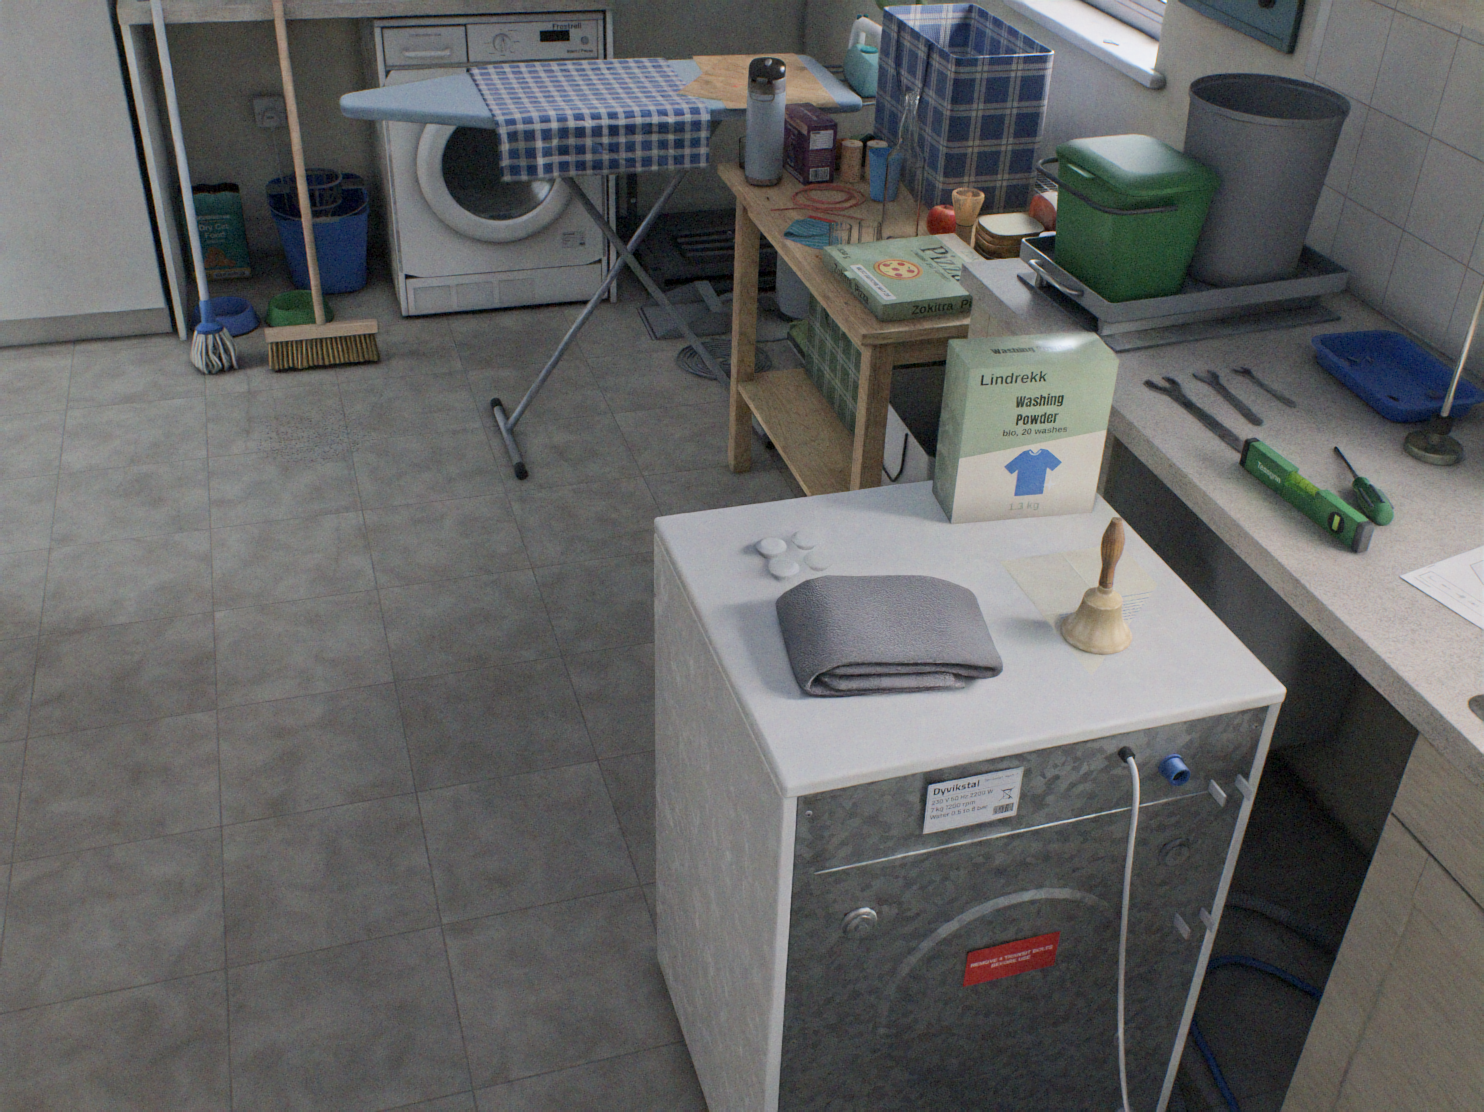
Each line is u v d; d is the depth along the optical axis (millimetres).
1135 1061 2027
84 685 2930
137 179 3917
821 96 3397
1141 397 2164
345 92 4521
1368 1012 1815
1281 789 2842
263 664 3010
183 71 4350
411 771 2770
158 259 4098
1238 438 2066
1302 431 2100
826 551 1902
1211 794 1755
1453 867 1634
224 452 3690
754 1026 1816
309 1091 2193
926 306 2707
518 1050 2269
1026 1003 1865
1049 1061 1963
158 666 2989
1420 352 2256
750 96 3126
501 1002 2342
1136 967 1910
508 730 2878
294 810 2672
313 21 4386
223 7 3725
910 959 1754
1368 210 2455
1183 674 1718
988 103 3022
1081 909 1799
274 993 2336
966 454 1912
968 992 1816
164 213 4012
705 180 5030
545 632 3142
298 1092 2190
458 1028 2298
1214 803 1779
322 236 4350
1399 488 1980
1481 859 1591
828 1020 1771
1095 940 1841
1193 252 2315
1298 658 2590
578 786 2758
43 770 2726
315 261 3980
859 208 3160
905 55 3171
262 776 2740
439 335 4286
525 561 3357
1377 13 2374
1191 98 2318
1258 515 1906
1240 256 2362
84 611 3128
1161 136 3007
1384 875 1746
